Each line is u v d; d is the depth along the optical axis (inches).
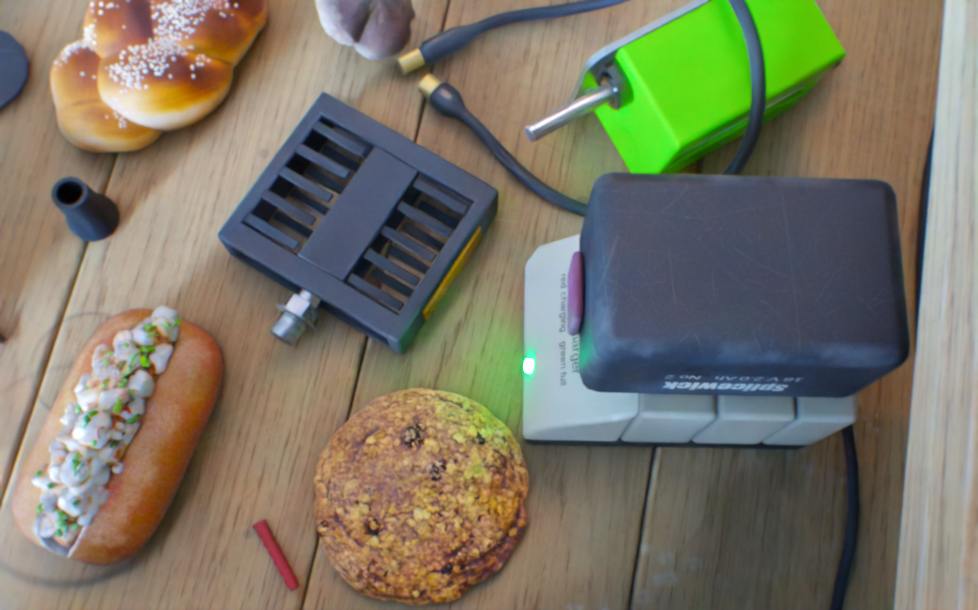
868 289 12.95
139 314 16.71
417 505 16.46
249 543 16.85
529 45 19.60
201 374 16.52
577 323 14.08
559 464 17.38
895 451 17.63
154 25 17.90
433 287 17.16
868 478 17.48
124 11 17.71
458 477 16.61
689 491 17.32
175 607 16.53
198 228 18.35
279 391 17.57
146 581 16.63
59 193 17.33
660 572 16.93
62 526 15.45
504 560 16.72
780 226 13.15
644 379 13.72
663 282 12.88
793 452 17.57
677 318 12.76
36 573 16.61
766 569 17.00
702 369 13.12
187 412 16.34
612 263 12.95
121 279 18.04
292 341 17.21
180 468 16.41
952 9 12.39
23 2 19.50
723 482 17.38
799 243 13.09
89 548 15.72
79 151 18.69
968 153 11.01
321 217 18.49
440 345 17.89
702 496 17.31
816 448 17.60
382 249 18.26
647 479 17.39
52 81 17.90
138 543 16.07
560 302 16.36
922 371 11.11
